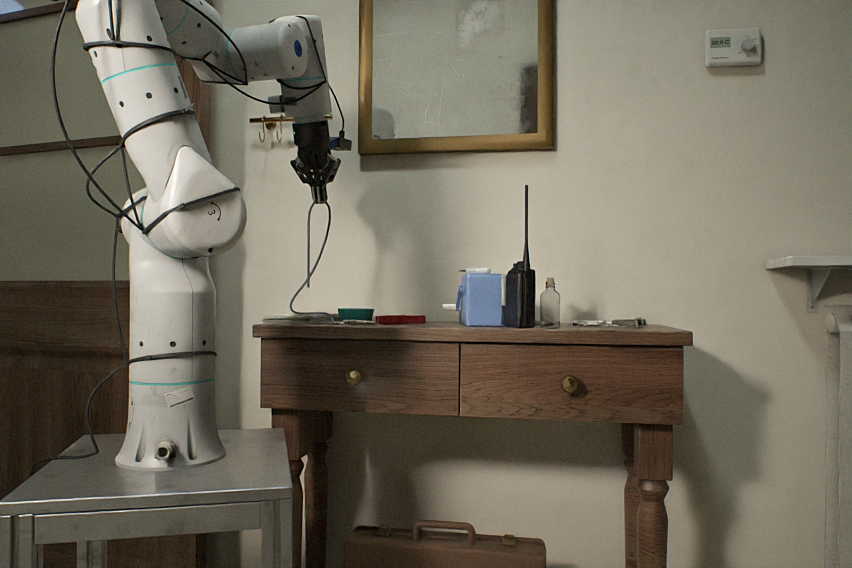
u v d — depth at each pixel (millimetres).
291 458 1361
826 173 1417
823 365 1413
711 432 1454
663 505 1241
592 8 1515
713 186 1460
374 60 1587
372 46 1588
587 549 1500
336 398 1311
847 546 1300
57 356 1617
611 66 1505
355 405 1303
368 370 1299
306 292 1635
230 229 897
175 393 911
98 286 1565
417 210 1586
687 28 1475
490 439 1545
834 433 1368
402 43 1574
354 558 1347
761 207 1441
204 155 890
